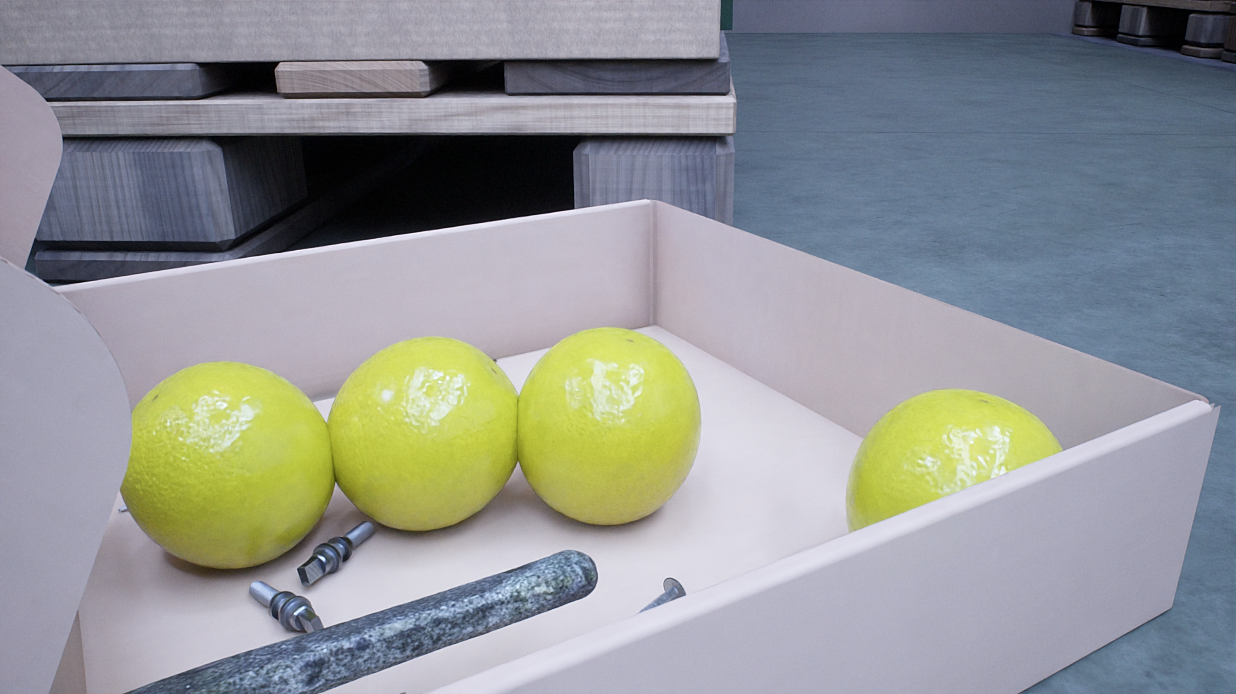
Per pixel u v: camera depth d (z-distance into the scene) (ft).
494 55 1.904
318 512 1.088
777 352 1.530
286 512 1.038
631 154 1.933
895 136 3.848
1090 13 9.046
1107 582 0.926
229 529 1.008
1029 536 0.825
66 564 0.464
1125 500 0.893
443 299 1.603
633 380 1.084
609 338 1.130
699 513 1.209
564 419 1.079
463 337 1.644
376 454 1.066
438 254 1.573
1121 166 3.262
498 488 1.144
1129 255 2.270
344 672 0.762
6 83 1.178
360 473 1.080
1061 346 1.081
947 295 2.007
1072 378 1.069
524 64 1.928
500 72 5.285
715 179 1.937
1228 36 6.693
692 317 1.725
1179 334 1.785
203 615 1.025
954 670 0.832
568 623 1.009
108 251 2.128
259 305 1.451
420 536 1.166
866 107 4.627
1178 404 0.966
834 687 0.749
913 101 4.820
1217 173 3.150
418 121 1.942
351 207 2.801
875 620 0.748
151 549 1.143
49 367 0.433
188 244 2.091
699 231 1.652
